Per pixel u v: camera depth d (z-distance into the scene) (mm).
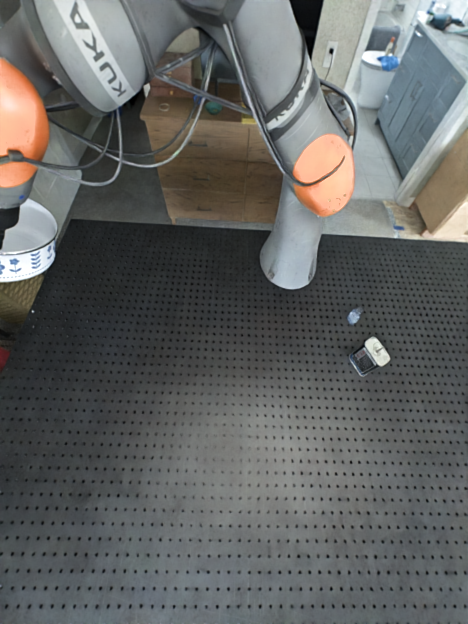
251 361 760
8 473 601
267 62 367
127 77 340
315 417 697
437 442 686
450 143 1942
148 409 683
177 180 1746
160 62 1388
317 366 765
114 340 766
